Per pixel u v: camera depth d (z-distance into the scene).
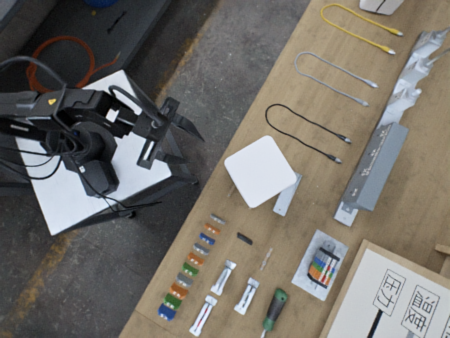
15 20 1.334
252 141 0.677
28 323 1.328
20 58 0.401
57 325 1.327
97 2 1.390
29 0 1.347
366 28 0.734
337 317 0.586
